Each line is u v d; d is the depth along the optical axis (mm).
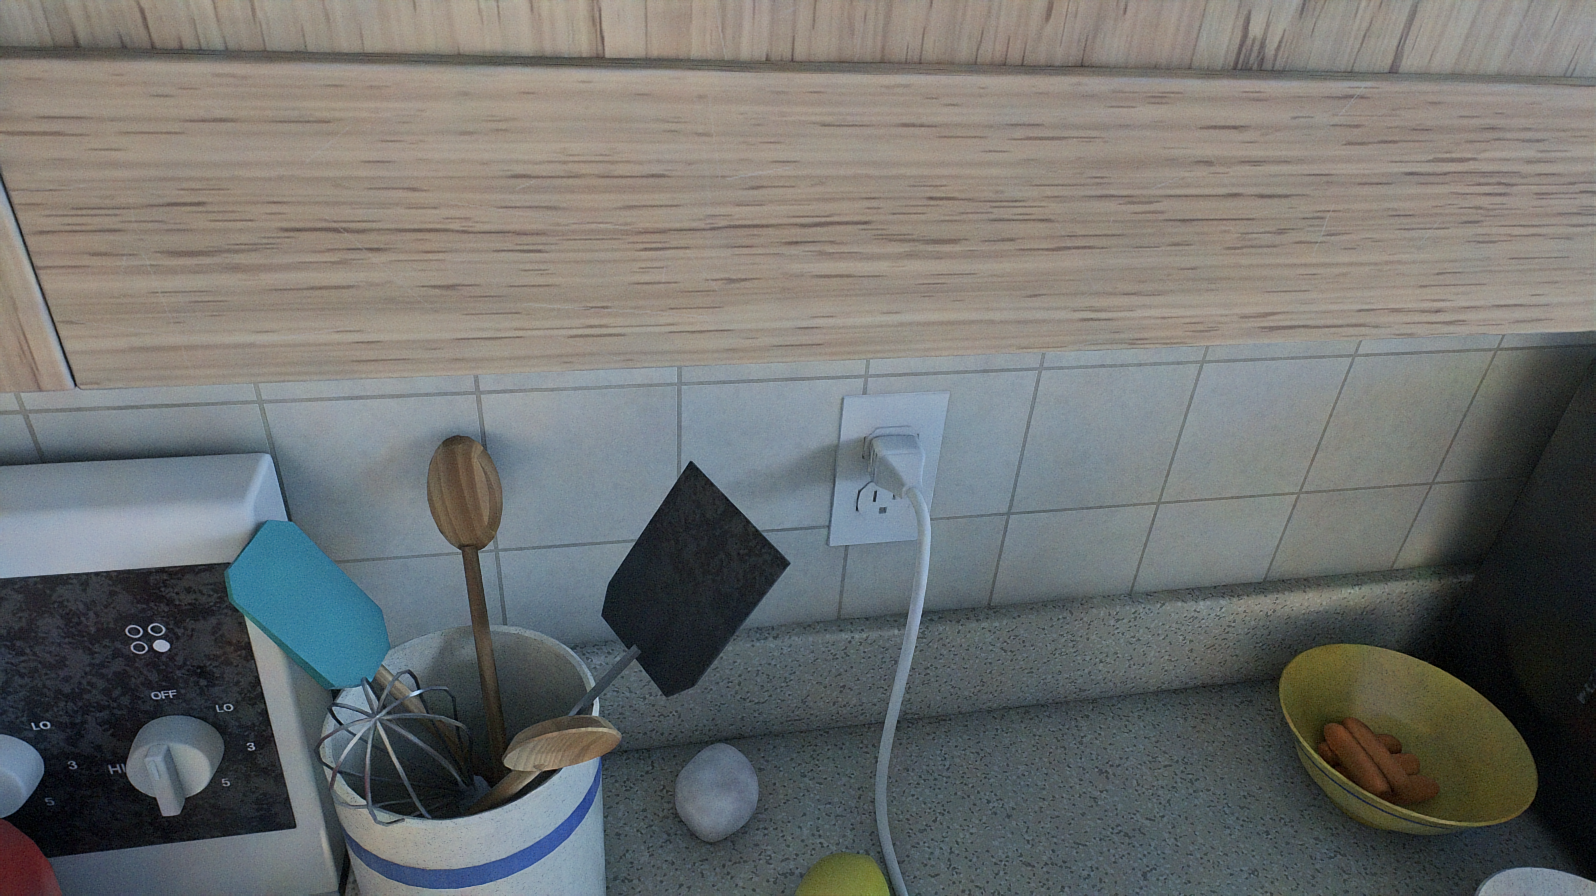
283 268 189
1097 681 769
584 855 538
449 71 176
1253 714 778
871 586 693
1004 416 637
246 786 567
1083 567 723
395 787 584
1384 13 212
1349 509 744
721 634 500
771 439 613
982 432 641
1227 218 222
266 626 482
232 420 539
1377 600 782
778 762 712
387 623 631
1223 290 232
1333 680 750
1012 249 216
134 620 508
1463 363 689
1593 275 251
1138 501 699
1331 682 750
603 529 624
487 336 204
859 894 572
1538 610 689
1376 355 670
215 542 499
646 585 529
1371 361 672
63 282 182
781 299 212
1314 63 215
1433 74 222
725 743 723
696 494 521
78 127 170
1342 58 216
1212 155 213
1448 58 221
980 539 689
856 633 695
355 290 193
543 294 201
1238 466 700
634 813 670
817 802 686
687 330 211
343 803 432
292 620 495
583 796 516
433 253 192
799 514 648
